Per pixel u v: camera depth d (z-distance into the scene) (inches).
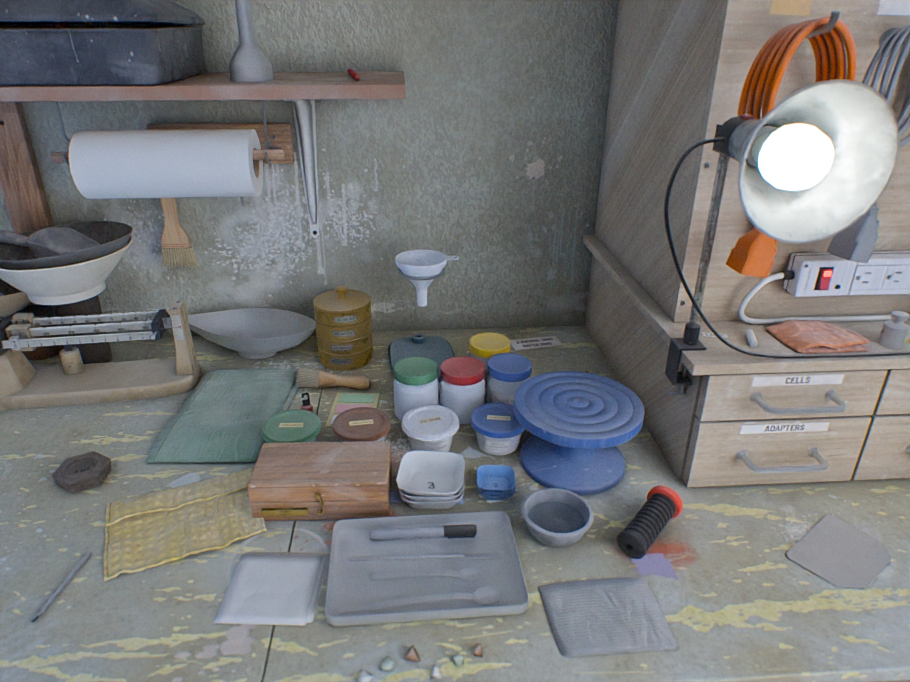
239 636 27.09
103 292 50.75
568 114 47.06
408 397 40.38
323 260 50.72
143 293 50.99
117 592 29.20
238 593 29.09
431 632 27.29
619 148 44.51
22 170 45.67
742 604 28.58
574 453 36.37
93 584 29.61
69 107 44.80
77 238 45.64
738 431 33.98
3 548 31.62
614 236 46.07
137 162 37.21
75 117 45.10
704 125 31.96
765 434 34.18
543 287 52.87
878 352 32.67
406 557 30.69
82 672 25.63
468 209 49.67
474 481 36.16
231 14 42.95
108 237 46.84
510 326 54.23
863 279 34.35
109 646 26.69
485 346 43.46
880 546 31.59
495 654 26.35
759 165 24.75
